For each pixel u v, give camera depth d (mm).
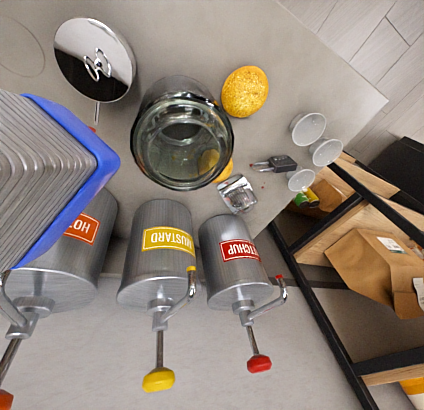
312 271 810
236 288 362
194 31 249
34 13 217
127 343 369
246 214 520
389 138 1588
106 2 220
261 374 433
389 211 505
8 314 193
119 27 235
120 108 296
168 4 229
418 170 1408
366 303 813
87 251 287
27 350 308
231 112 302
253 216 531
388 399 529
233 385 395
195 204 463
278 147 390
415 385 489
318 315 601
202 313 475
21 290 238
